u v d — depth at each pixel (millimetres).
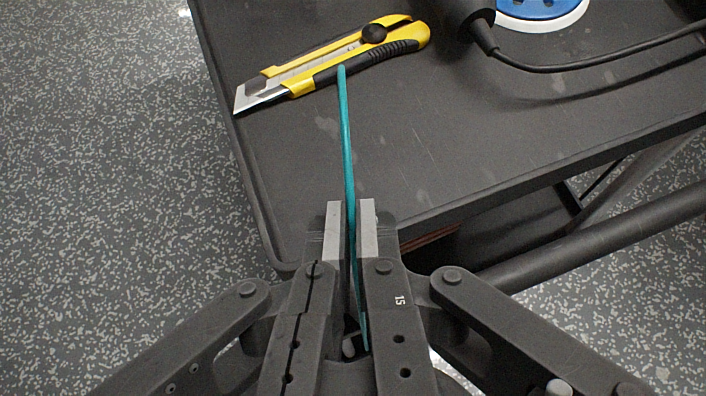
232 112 403
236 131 380
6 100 1514
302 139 395
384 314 108
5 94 1525
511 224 749
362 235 147
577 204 730
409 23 434
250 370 127
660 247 1234
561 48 427
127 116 1469
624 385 91
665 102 399
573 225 710
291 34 445
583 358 99
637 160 533
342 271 140
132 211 1329
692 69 413
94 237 1299
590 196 1303
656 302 1174
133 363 107
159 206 1333
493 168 377
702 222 1260
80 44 1606
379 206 366
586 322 1159
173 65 1551
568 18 434
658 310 1165
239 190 1346
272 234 355
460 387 98
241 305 121
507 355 107
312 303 120
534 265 312
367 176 378
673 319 1155
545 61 422
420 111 403
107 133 1445
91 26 1640
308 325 107
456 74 418
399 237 343
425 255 732
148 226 1308
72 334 1187
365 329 290
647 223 323
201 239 1286
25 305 1222
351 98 411
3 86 1540
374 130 396
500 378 112
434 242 741
